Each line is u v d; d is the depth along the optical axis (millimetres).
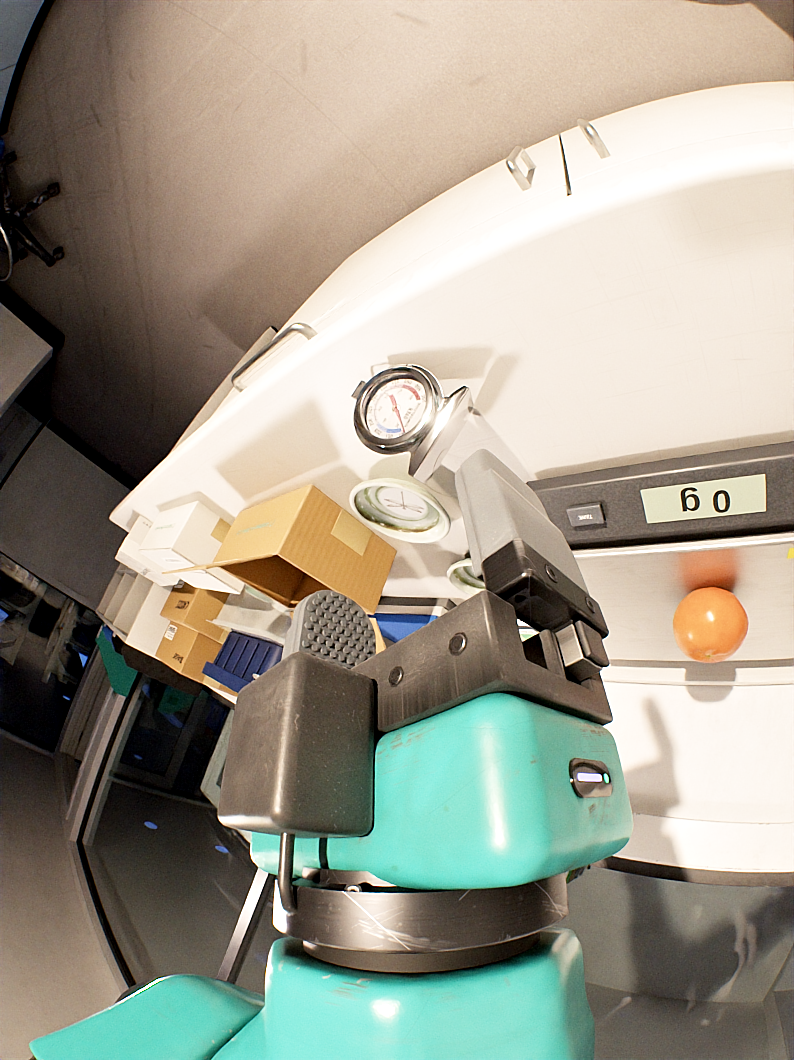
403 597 635
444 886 50
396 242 533
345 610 174
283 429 348
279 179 815
